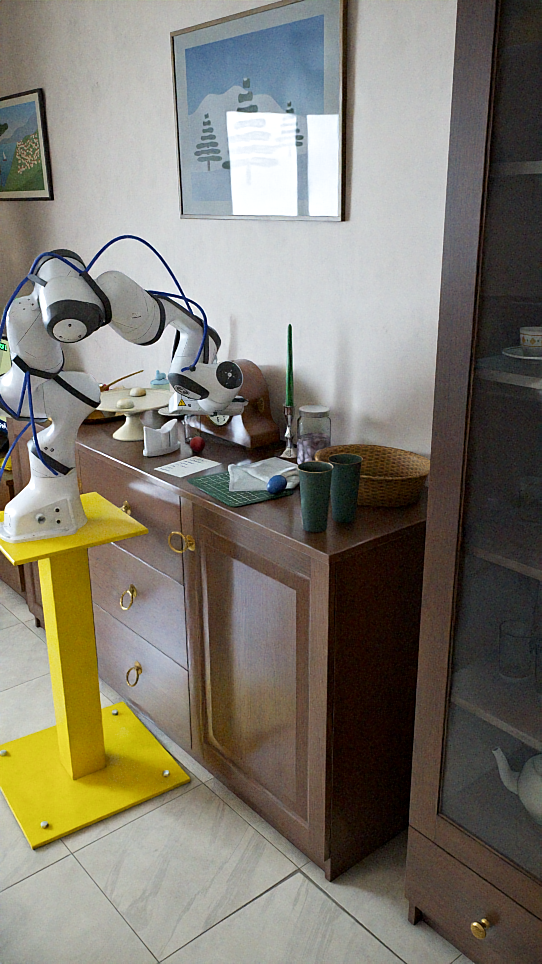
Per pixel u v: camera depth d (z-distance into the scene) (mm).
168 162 2564
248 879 1937
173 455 2263
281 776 1954
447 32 1705
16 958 1741
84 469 2426
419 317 1926
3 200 3527
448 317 1352
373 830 1990
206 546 1990
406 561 1803
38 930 1807
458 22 1221
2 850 2031
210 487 1998
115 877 1947
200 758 2323
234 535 1883
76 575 2089
